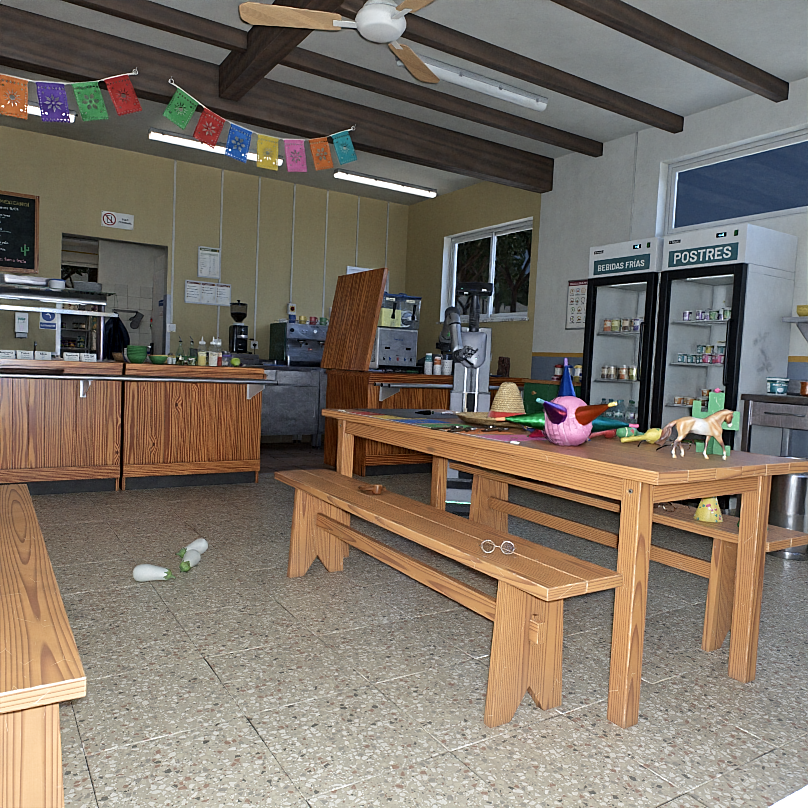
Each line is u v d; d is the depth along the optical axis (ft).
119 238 22.196
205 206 23.598
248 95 15.676
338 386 20.214
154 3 12.673
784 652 8.018
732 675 7.247
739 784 5.362
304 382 23.940
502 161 19.820
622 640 6.119
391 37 9.620
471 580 10.171
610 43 13.438
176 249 23.188
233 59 14.405
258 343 25.015
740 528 7.182
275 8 9.235
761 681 7.217
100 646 7.314
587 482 6.526
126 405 15.330
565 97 16.190
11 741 3.971
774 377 13.575
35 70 13.677
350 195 26.556
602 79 15.102
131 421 15.414
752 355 13.979
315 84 16.114
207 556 10.758
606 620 8.787
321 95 16.639
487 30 13.149
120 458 15.683
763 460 6.782
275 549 11.330
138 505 14.099
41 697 3.488
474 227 24.267
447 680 6.903
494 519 12.047
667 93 15.687
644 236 18.050
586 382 16.980
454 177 23.497
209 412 16.357
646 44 13.410
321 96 16.642
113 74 14.129
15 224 20.562
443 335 13.282
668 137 17.440
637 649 6.119
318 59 14.475
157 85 14.605
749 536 7.098
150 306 38.160
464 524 7.477
